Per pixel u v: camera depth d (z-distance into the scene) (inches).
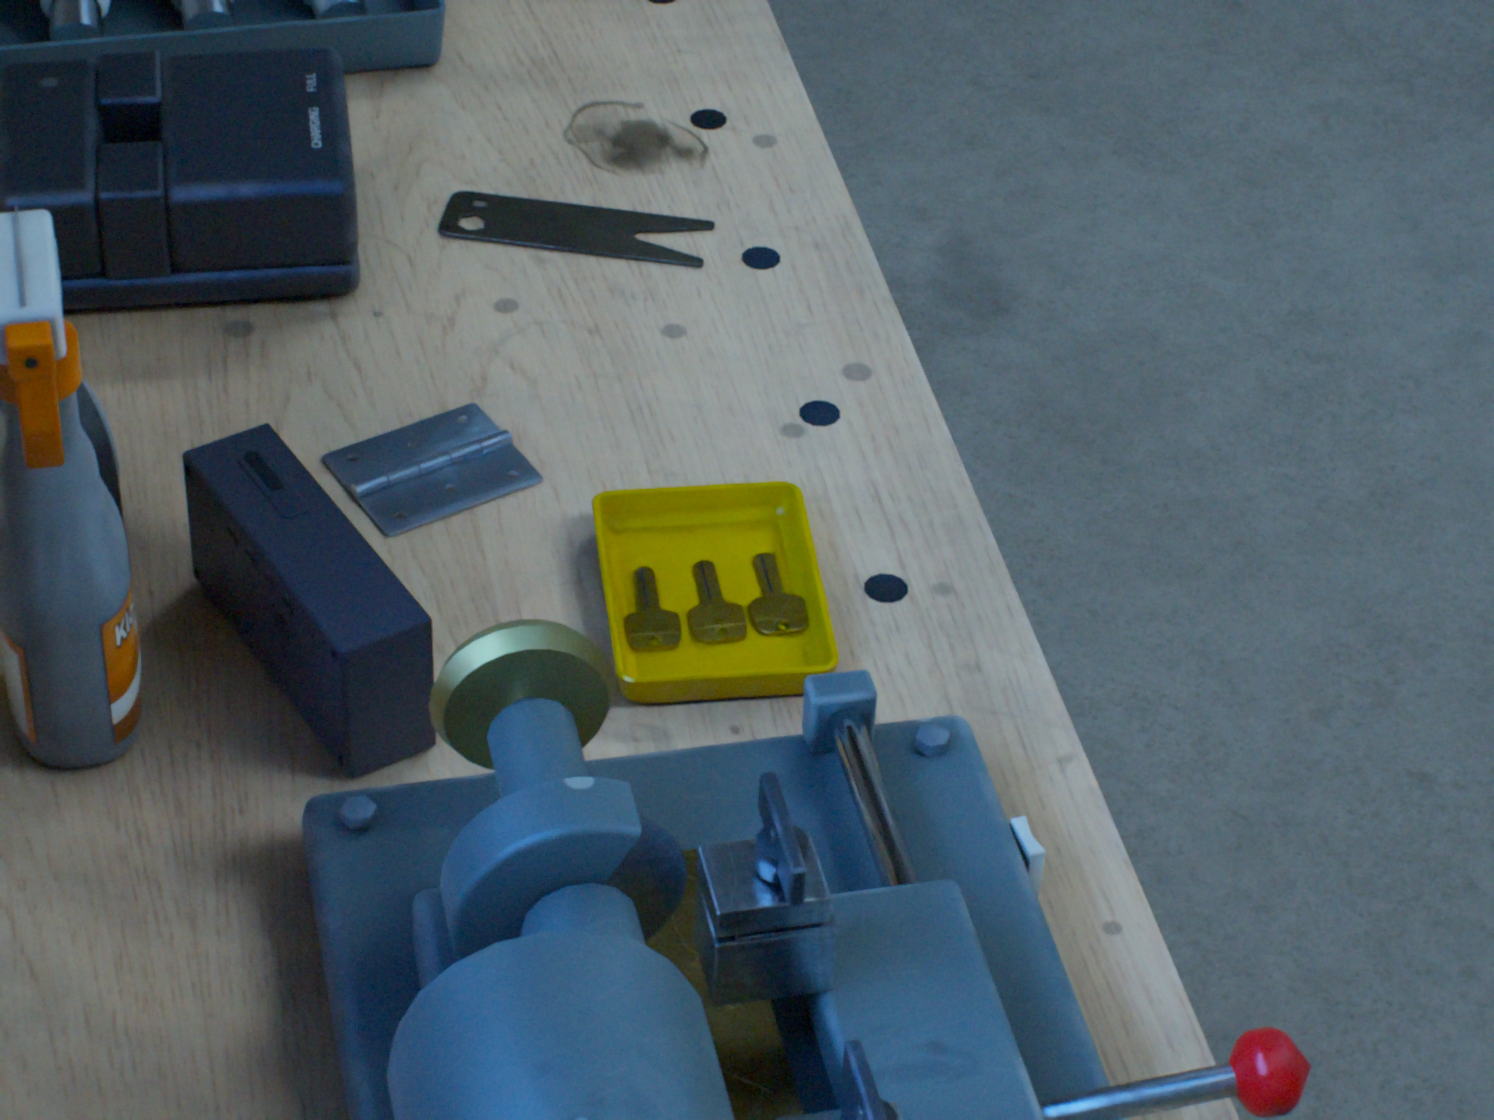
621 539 55.53
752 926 43.63
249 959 48.35
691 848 48.46
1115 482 113.63
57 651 49.41
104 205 58.30
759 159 64.51
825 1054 44.80
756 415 58.44
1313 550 111.28
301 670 51.23
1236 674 106.48
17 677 50.08
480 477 56.75
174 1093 46.41
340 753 50.96
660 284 61.29
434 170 63.83
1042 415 116.29
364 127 64.86
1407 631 108.35
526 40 67.47
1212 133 130.25
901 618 54.52
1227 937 97.77
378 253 61.71
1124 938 49.29
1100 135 129.85
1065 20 136.22
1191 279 122.78
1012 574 109.79
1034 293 121.76
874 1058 43.95
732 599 54.49
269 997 47.81
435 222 62.52
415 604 50.23
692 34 67.87
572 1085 39.06
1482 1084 93.83
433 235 62.20
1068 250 123.89
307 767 51.40
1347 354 119.63
